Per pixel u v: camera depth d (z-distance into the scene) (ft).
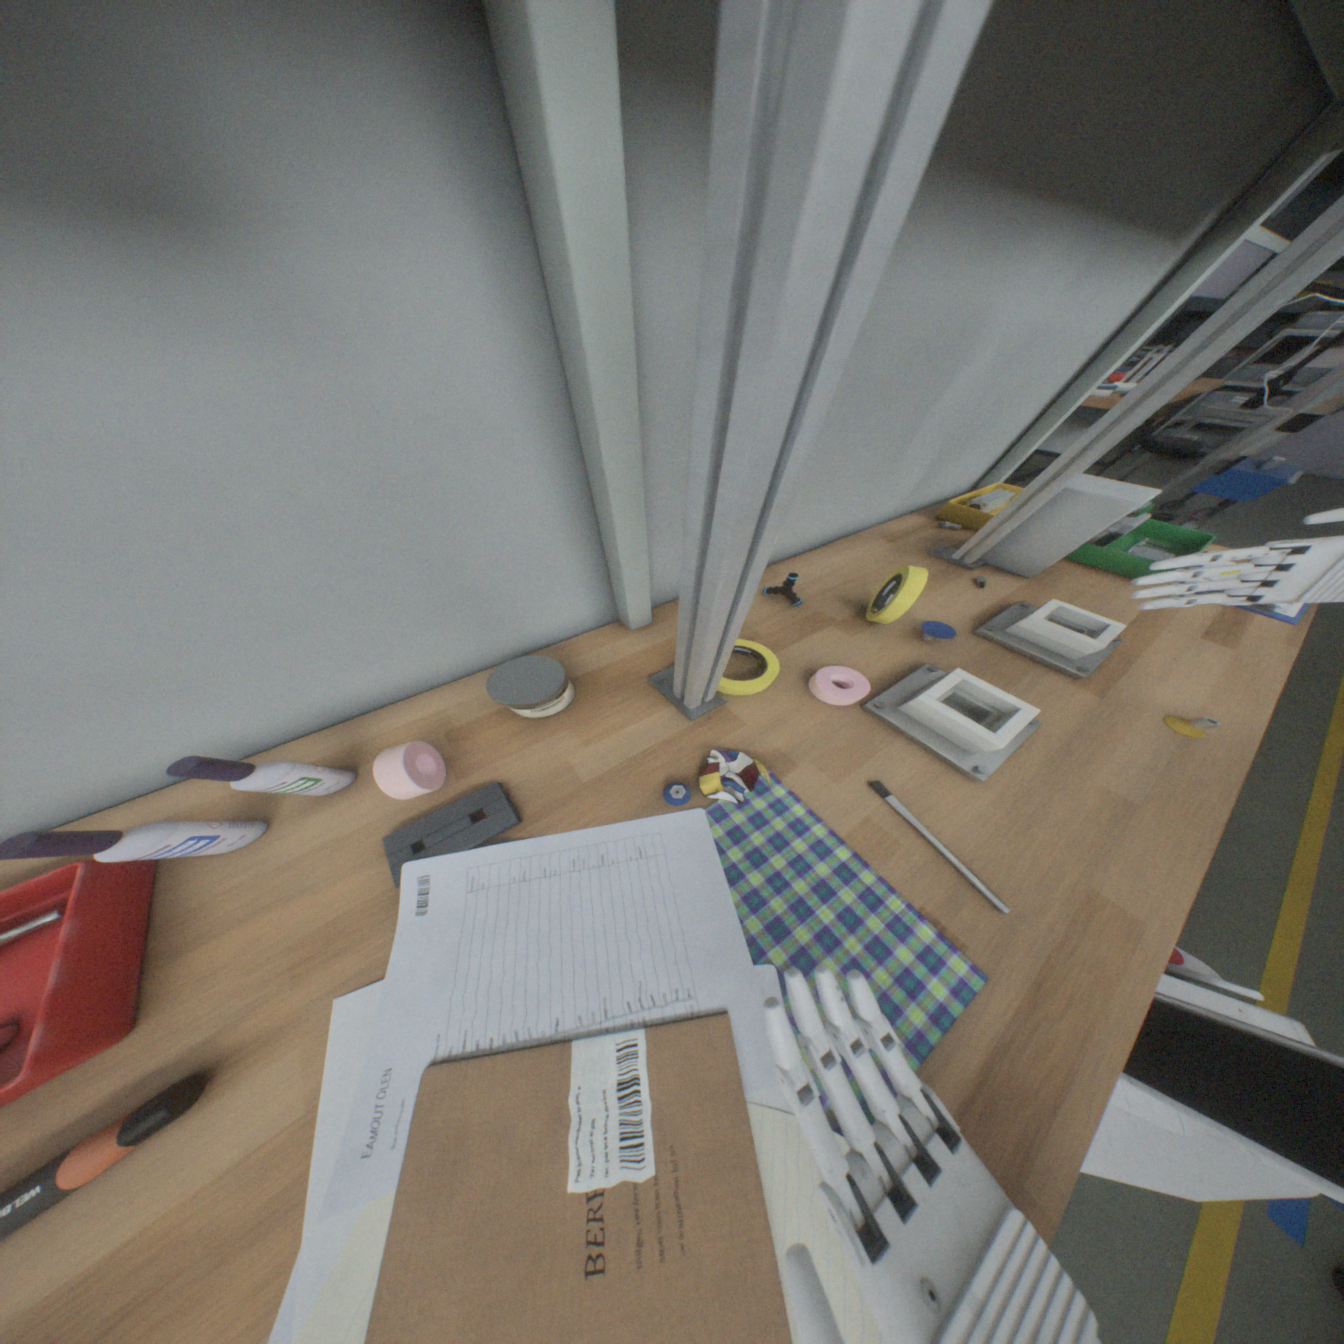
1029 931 0.856
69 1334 0.510
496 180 0.530
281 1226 0.571
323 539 0.791
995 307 1.332
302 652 0.985
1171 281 1.817
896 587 1.645
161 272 0.454
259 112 0.409
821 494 1.771
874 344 1.169
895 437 1.703
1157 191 1.285
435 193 0.512
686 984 0.773
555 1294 0.523
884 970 0.798
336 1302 0.526
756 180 0.262
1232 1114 1.034
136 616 0.726
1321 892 3.112
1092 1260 1.890
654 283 0.731
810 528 2.012
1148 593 1.103
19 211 0.387
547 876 0.922
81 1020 0.675
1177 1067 1.150
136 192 0.409
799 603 1.733
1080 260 1.369
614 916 0.859
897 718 1.254
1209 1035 1.130
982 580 1.908
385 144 0.464
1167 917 0.879
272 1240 0.563
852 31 0.183
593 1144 0.618
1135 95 0.947
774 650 1.545
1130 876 0.942
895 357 1.268
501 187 0.538
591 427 0.806
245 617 0.836
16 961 0.783
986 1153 0.629
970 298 1.228
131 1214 0.577
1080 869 0.952
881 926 0.855
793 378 0.337
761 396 0.341
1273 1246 1.925
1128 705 1.353
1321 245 0.951
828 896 0.897
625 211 0.541
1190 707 1.350
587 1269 0.537
